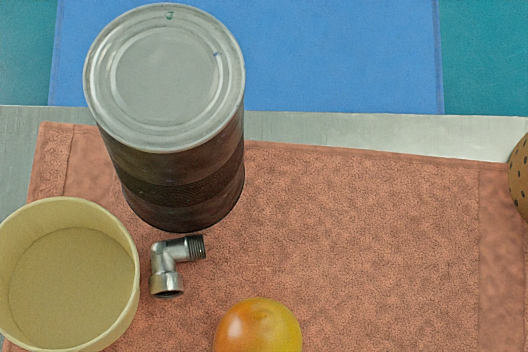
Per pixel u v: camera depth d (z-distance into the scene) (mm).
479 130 783
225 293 736
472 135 782
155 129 569
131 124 570
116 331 691
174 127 570
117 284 730
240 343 654
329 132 784
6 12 1887
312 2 1513
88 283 730
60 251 739
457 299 733
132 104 575
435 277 738
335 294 735
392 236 750
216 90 578
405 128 784
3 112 792
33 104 1821
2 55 1856
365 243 748
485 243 747
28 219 702
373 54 1482
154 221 736
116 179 767
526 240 748
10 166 776
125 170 634
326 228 752
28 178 773
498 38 1858
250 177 767
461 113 1807
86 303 725
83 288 729
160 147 566
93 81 579
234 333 657
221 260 745
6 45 1863
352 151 773
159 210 697
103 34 590
